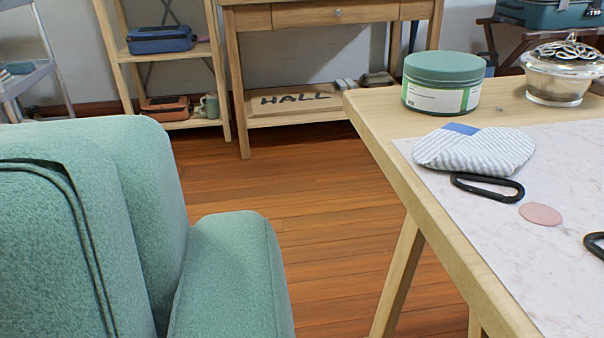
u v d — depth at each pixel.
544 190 0.327
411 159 0.380
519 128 0.431
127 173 0.375
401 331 1.050
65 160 0.301
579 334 0.210
